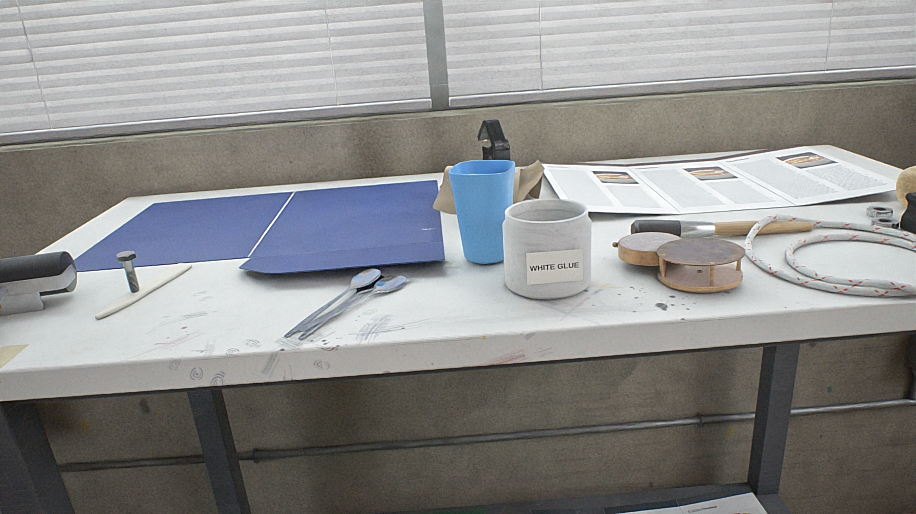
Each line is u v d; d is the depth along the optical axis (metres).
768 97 1.089
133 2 1.027
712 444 1.341
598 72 1.096
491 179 0.636
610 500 1.267
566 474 1.355
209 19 1.045
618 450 1.338
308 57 1.068
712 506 1.221
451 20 1.054
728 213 0.788
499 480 1.355
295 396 1.265
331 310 0.592
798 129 1.110
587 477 1.360
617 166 1.039
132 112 1.089
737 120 1.101
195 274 0.717
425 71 1.086
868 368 1.289
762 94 1.087
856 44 1.091
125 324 0.604
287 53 1.062
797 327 0.544
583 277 0.592
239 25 1.045
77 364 0.536
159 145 1.082
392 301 0.612
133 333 0.585
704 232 0.704
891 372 1.295
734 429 1.330
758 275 0.609
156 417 1.272
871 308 0.540
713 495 1.246
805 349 1.268
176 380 0.541
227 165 1.099
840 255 0.641
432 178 1.059
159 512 1.356
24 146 1.117
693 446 1.341
